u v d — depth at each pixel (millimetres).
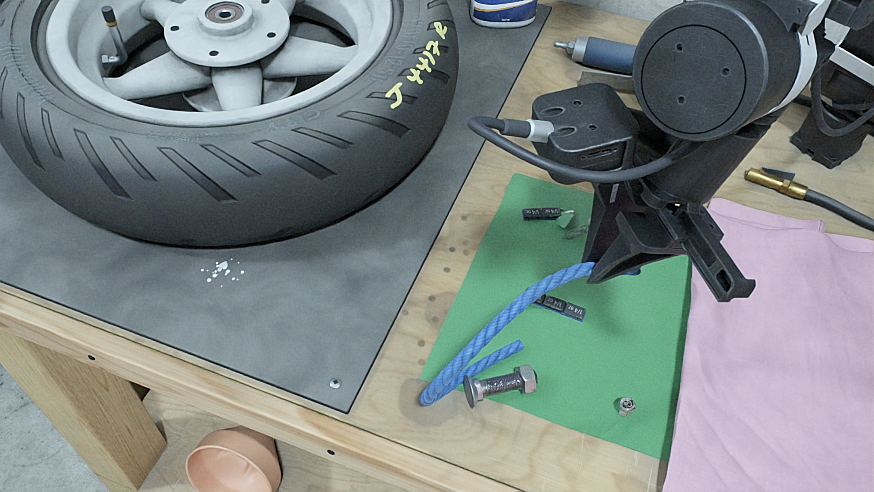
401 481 578
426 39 695
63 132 602
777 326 632
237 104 695
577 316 642
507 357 616
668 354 627
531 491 550
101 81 702
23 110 619
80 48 722
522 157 357
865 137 769
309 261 672
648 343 634
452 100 747
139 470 1194
